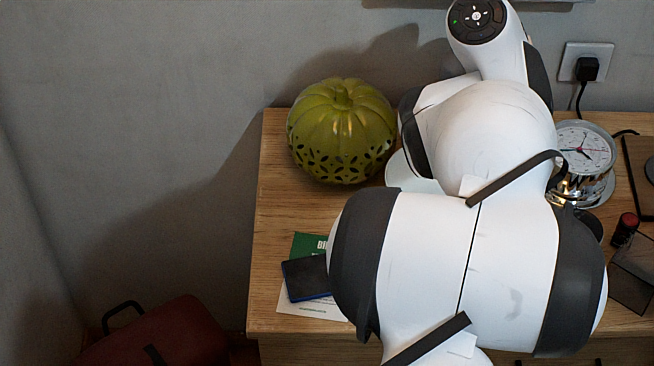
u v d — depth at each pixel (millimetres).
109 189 1756
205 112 1586
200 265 1955
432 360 634
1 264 1611
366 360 1343
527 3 1385
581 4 1383
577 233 649
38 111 1586
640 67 1483
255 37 1450
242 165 1695
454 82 1019
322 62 1491
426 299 640
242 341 2189
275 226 1379
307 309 1281
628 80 1507
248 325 1265
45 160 1691
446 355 637
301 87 1536
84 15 1414
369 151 1354
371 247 647
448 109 736
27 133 1632
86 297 2067
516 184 679
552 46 1453
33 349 1782
